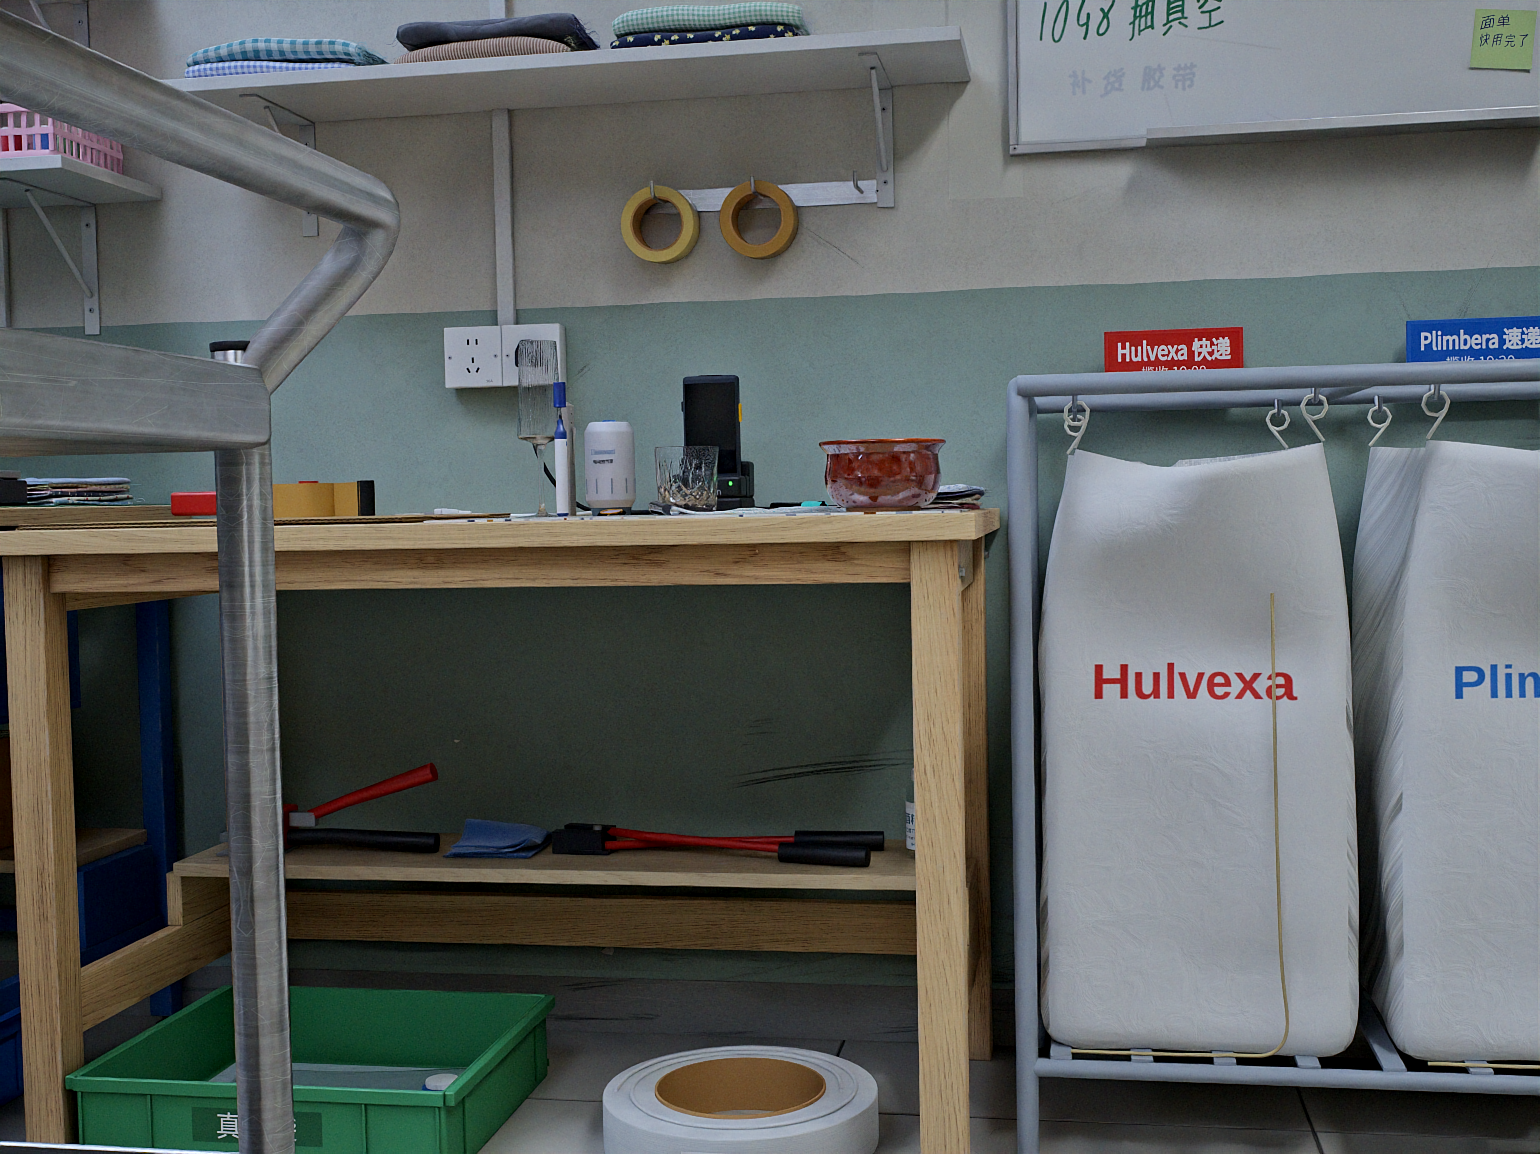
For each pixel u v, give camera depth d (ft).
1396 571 6.776
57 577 6.552
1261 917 6.302
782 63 7.298
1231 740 6.271
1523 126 7.261
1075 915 6.407
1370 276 7.428
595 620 8.107
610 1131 6.552
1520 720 6.141
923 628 5.937
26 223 8.522
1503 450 5.955
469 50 7.409
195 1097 6.510
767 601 7.959
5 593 6.542
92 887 7.739
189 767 8.506
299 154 1.945
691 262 7.946
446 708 8.257
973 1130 6.828
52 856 6.564
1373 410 7.240
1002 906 7.835
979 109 7.685
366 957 8.390
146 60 8.370
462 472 8.187
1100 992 6.396
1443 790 6.157
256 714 2.353
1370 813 6.843
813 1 7.791
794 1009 8.017
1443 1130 6.717
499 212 8.048
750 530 5.962
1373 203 7.412
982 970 7.627
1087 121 7.566
